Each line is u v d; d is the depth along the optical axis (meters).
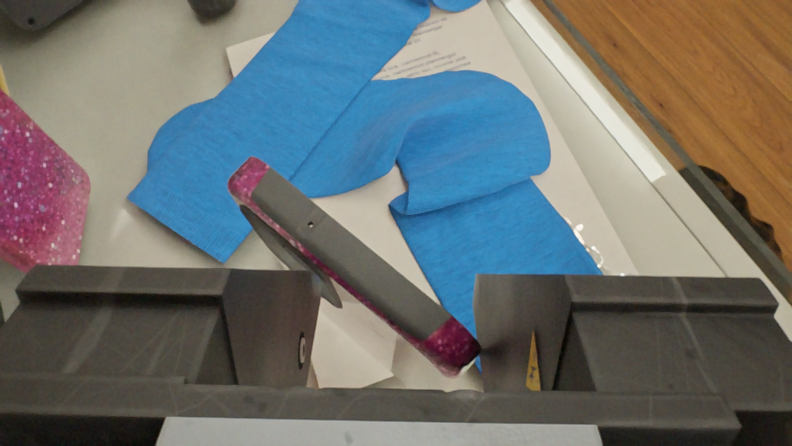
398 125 0.368
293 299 0.128
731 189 1.166
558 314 0.081
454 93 0.387
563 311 0.079
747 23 1.631
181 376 0.063
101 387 0.061
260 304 0.097
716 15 1.652
